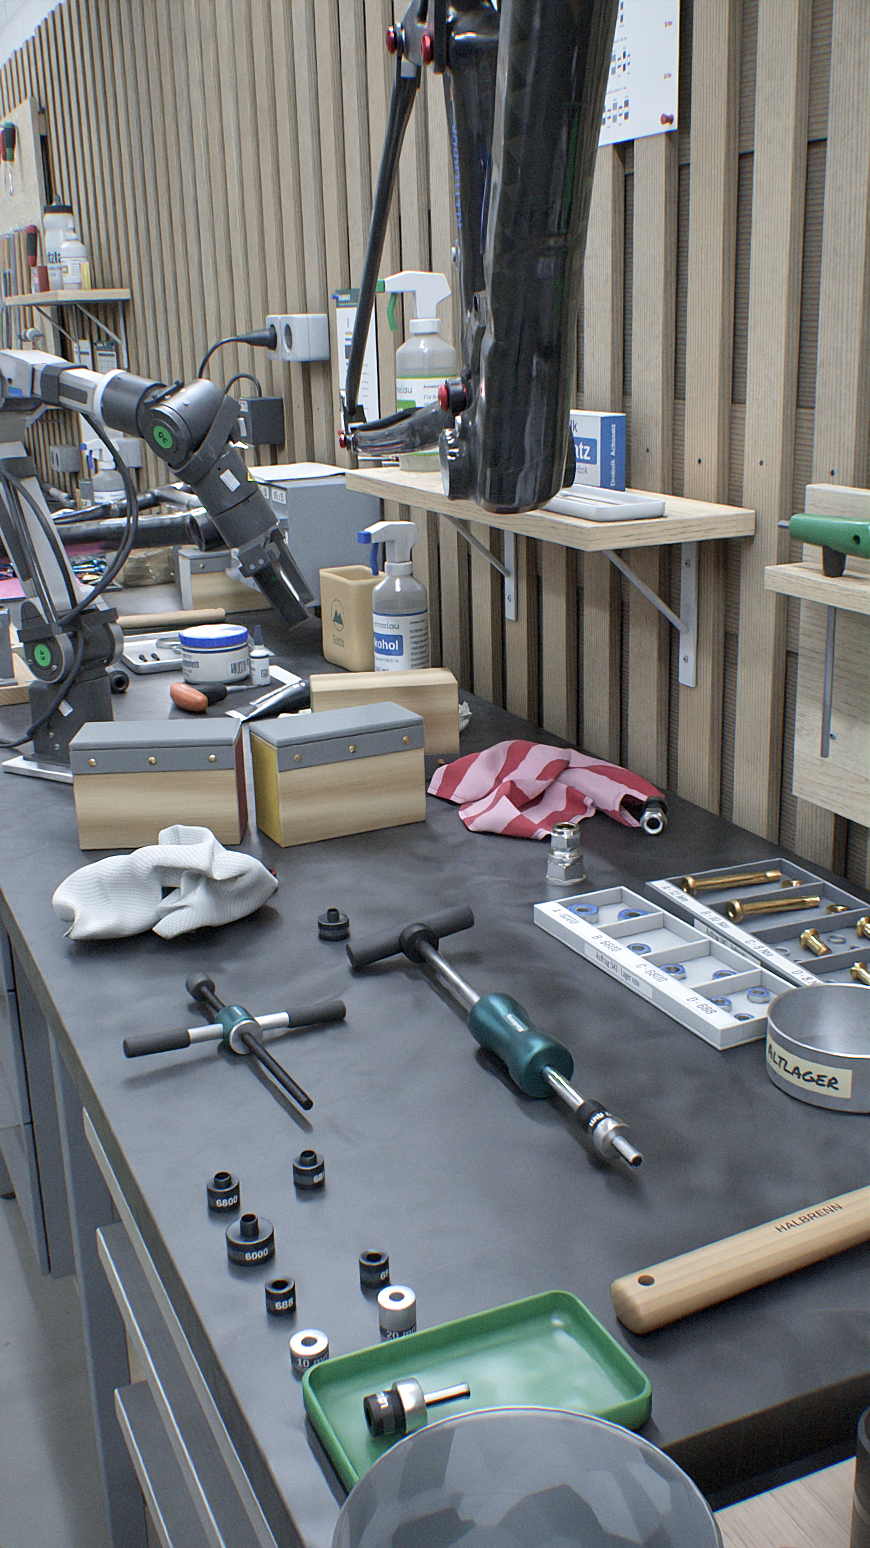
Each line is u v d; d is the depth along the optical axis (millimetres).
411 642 1895
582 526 1259
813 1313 724
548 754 1482
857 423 1181
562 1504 550
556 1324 716
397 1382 651
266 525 1474
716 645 1413
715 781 1454
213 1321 731
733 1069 956
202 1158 873
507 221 848
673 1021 1023
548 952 1139
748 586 1342
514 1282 753
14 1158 2096
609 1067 964
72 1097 1498
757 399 1290
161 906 1161
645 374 1446
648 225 1404
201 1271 770
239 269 2561
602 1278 754
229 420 1455
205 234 2714
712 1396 671
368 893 1266
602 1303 736
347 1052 994
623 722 1620
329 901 1251
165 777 1370
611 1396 668
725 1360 693
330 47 2052
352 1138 890
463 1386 656
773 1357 694
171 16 2711
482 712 1826
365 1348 681
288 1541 618
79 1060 996
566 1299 716
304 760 1364
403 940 1110
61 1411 1993
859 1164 847
